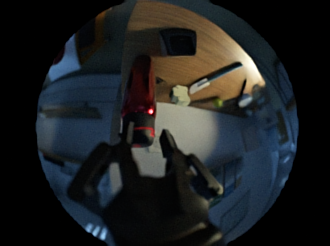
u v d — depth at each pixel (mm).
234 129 622
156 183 60
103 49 602
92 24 166
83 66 667
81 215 736
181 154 96
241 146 581
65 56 153
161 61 248
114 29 431
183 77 320
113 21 331
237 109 595
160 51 214
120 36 537
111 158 69
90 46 385
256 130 546
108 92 772
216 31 138
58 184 1004
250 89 371
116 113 352
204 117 531
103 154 59
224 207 328
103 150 62
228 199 357
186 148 403
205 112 554
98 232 471
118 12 241
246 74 278
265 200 505
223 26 427
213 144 472
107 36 476
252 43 464
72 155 441
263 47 390
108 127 655
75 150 469
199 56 234
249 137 568
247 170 512
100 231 547
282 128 2145
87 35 228
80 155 477
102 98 725
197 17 106
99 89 746
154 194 52
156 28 143
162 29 148
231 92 409
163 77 312
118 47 653
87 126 583
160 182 62
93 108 530
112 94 780
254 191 462
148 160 327
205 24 124
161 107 447
